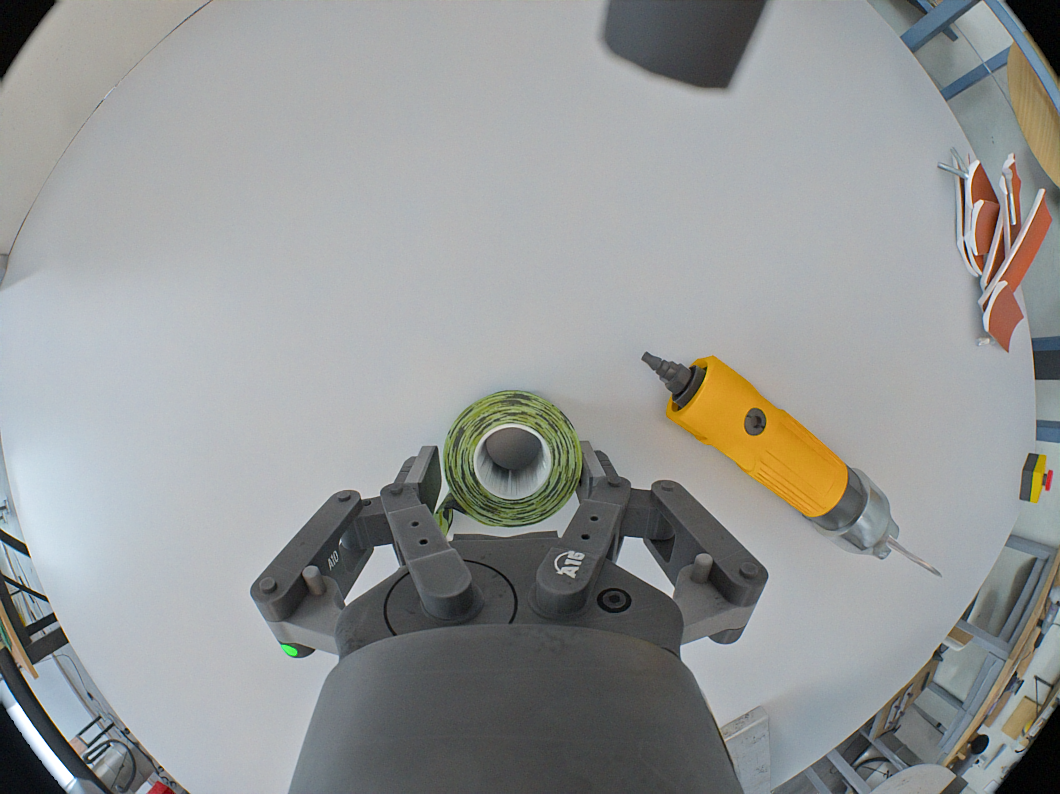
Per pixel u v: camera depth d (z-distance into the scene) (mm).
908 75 213
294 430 191
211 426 188
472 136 193
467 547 99
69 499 177
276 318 190
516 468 197
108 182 175
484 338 195
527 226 195
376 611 73
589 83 195
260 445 190
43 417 173
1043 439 248
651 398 199
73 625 173
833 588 208
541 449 183
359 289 192
